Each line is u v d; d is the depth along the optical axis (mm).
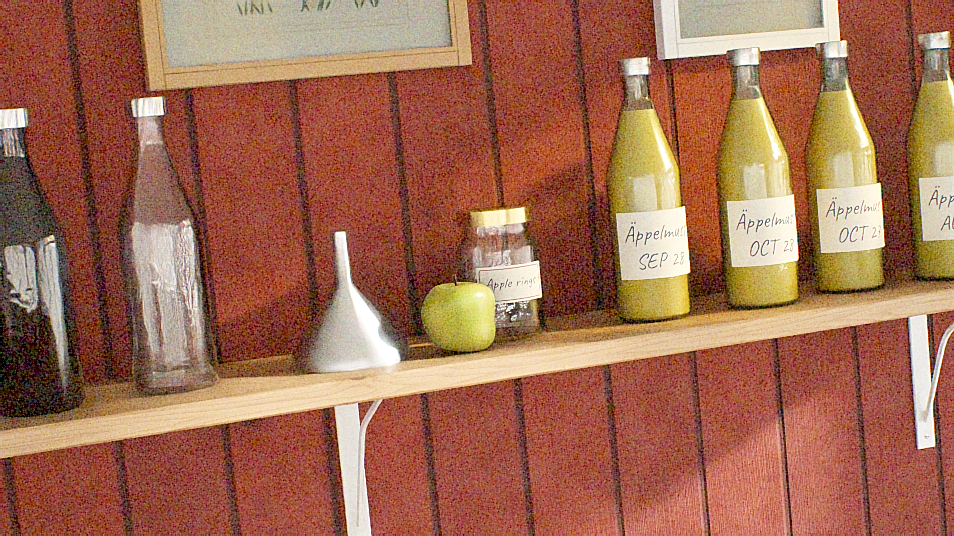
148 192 1431
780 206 1476
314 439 1496
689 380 1632
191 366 1452
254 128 1461
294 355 1374
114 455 1432
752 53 1480
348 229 1497
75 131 1405
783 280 1485
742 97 1636
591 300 1588
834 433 1696
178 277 1444
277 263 1475
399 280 1517
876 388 1711
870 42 1686
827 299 1508
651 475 1622
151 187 1431
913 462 1733
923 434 1731
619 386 1604
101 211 1417
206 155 1447
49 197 1401
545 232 1567
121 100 1418
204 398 1270
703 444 1641
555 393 1580
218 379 1365
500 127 1545
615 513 1610
